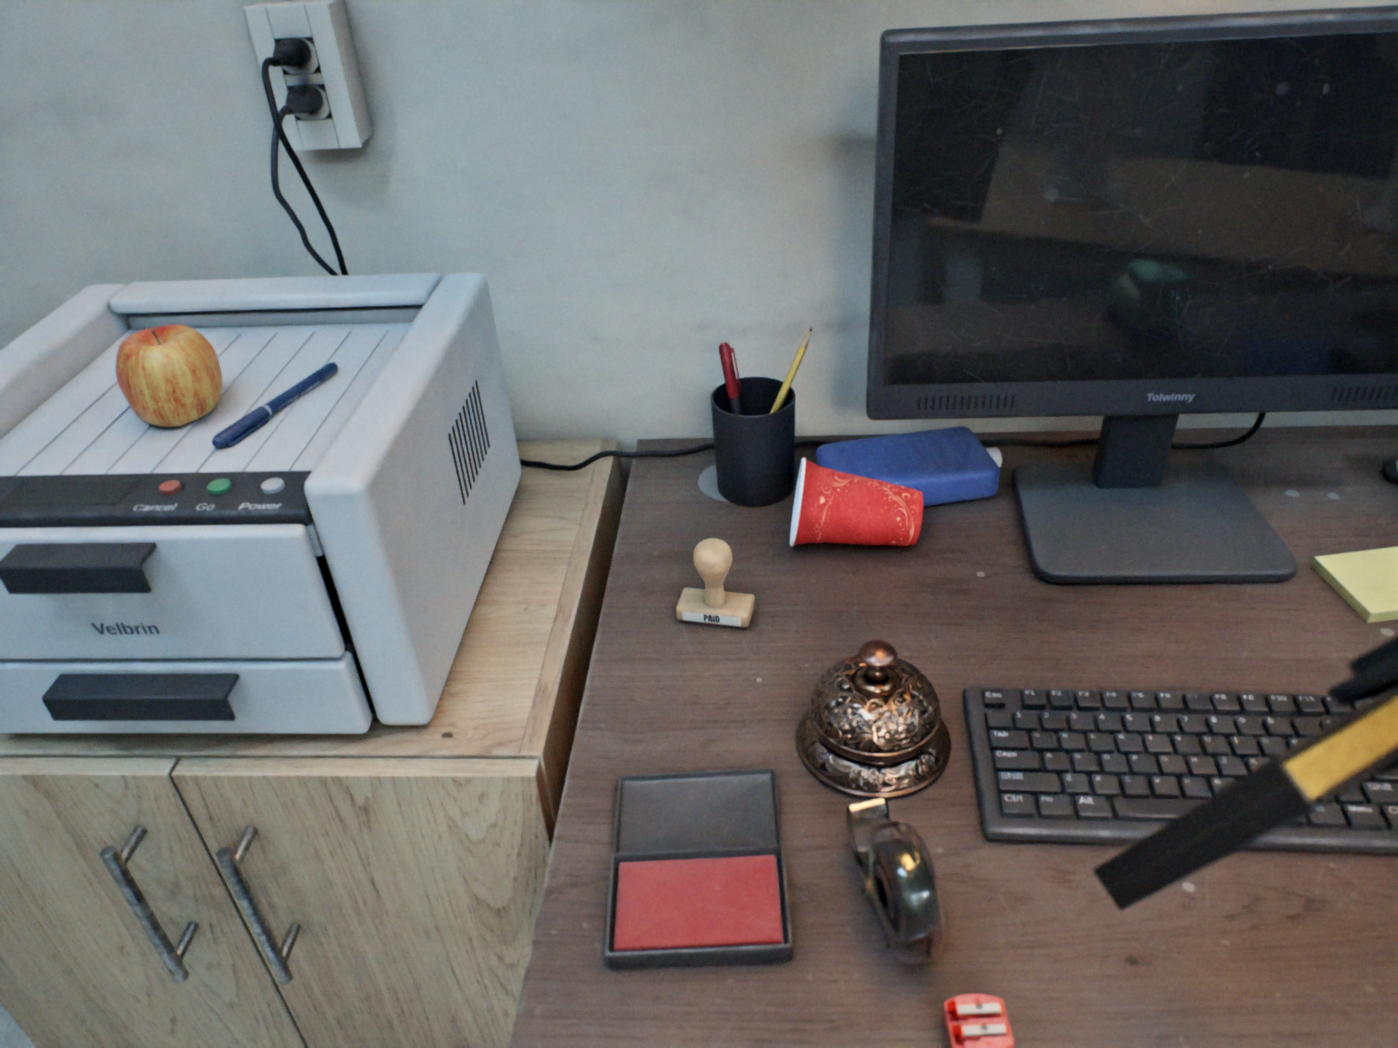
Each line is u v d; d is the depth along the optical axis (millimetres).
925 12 934
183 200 1068
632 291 1099
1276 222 789
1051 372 869
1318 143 756
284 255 1096
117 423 863
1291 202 780
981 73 740
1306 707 741
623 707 804
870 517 917
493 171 1035
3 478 772
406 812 827
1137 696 759
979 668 818
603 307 1111
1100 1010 589
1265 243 799
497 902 888
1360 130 749
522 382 1167
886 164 780
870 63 960
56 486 757
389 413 773
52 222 1088
